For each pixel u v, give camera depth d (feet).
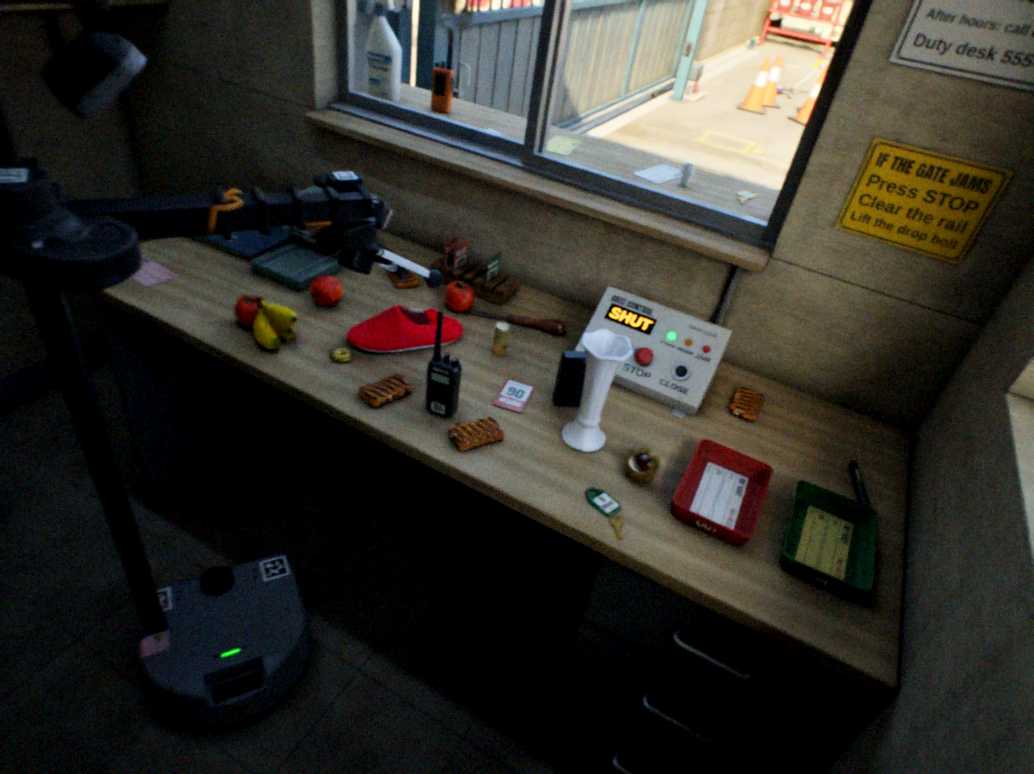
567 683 4.285
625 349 3.663
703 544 3.471
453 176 5.337
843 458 4.200
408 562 6.143
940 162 3.723
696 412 4.354
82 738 4.615
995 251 3.810
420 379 4.281
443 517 6.629
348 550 6.161
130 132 7.016
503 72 13.120
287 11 5.346
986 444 3.186
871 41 3.623
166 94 6.478
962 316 4.049
